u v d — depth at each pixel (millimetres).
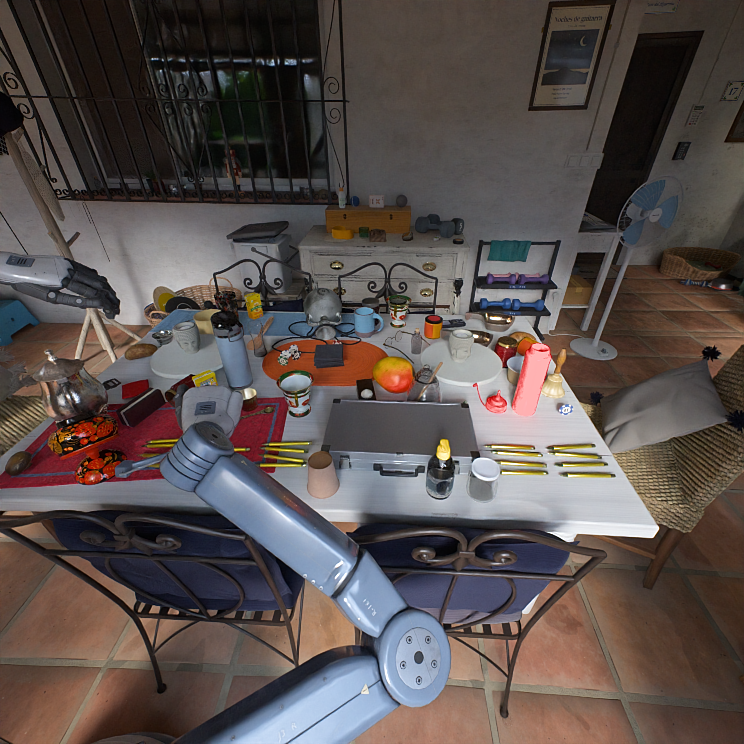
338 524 1706
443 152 2491
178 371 1233
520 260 2756
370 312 1541
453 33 2172
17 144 2164
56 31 2446
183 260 2994
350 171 2580
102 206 2802
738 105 3726
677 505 1236
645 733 1148
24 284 833
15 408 1668
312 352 1416
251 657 1298
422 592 863
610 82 2260
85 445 929
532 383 1067
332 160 2715
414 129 2429
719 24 3426
